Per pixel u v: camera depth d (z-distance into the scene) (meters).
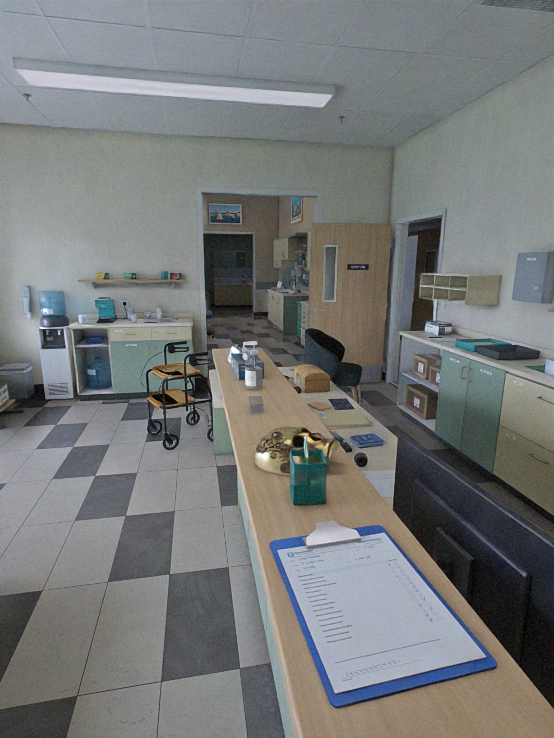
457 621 0.638
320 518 0.894
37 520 2.790
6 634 1.946
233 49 3.062
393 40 2.938
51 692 1.688
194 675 1.752
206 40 2.943
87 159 4.992
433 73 3.443
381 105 4.128
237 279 16.203
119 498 3.046
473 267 4.089
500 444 3.119
